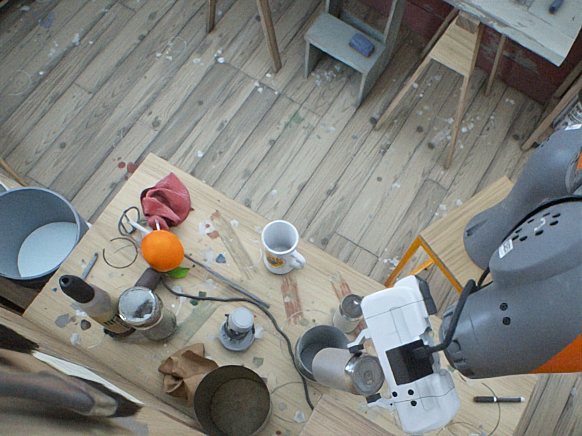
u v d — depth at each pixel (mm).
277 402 919
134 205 968
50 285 915
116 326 837
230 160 2004
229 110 2052
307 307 965
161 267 865
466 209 1252
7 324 617
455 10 1924
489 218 1128
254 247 978
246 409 907
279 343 943
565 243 309
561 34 1379
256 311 951
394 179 2072
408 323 460
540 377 1960
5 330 331
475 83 2230
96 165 1931
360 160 2074
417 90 2185
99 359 897
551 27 1380
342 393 937
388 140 2112
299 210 1991
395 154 2099
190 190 989
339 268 990
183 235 967
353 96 2138
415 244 1277
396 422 937
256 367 928
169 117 2013
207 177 1976
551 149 853
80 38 2044
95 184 1914
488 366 393
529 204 975
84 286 686
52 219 1207
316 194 2015
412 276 458
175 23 2113
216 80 2075
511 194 1015
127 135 1974
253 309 951
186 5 2140
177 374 828
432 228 1229
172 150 1982
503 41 1941
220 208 988
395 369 400
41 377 250
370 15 2244
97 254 932
